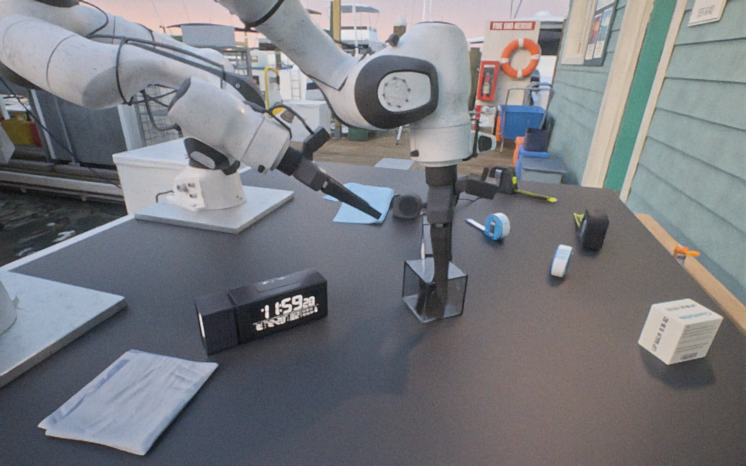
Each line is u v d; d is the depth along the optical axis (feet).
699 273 4.595
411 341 1.964
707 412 1.594
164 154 7.487
